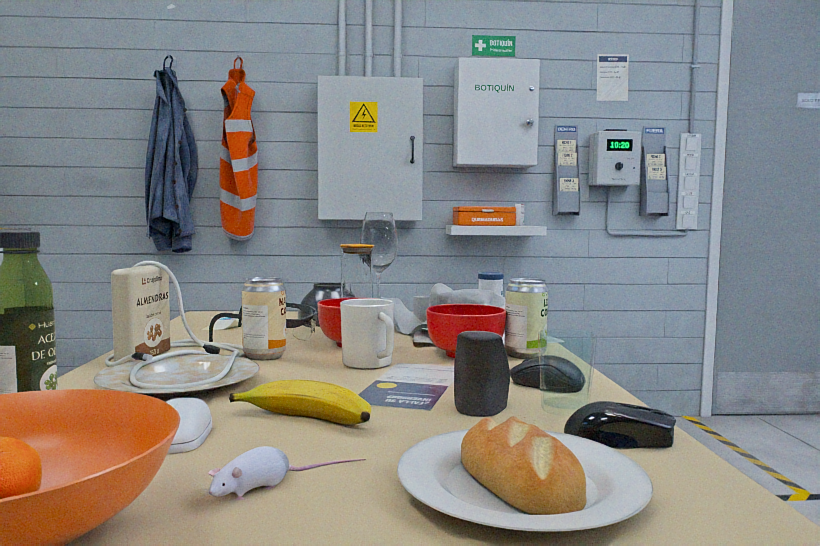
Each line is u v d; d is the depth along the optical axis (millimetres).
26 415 520
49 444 515
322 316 1035
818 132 3018
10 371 609
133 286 898
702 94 2968
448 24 2870
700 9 2932
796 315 3095
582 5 2898
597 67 2924
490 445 496
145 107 2826
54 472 496
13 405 519
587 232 2997
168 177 2701
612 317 3042
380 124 2746
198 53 2818
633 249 3017
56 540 367
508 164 2793
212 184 2875
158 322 967
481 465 496
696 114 2975
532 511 450
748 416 3116
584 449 560
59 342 2899
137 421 513
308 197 2905
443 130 2912
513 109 2771
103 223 2862
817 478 2377
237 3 2809
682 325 3065
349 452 588
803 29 2968
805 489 2275
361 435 634
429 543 426
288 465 522
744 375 3107
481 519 426
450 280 2979
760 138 3004
